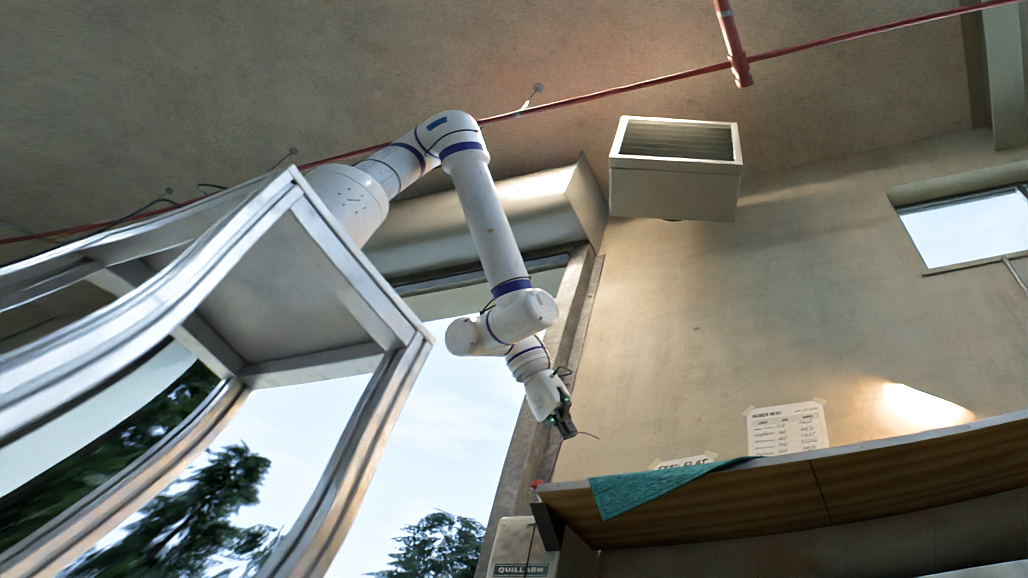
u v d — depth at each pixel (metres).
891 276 2.453
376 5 3.016
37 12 3.038
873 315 2.288
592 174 3.424
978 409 1.810
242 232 0.634
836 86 3.223
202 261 0.559
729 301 2.567
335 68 3.196
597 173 3.523
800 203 3.106
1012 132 3.014
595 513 1.202
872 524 1.197
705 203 2.704
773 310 2.450
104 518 0.740
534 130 3.381
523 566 1.143
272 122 3.368
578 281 2.817
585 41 3.110
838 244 2.726
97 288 4.116
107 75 3.207
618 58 3.155
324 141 3.432
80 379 0.449
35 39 3.115
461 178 1.501
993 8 2.689
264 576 0.542
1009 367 1.915
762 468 1.104
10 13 3.051
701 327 2.469
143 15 3.014
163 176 3.577
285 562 0.546
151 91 3.255
